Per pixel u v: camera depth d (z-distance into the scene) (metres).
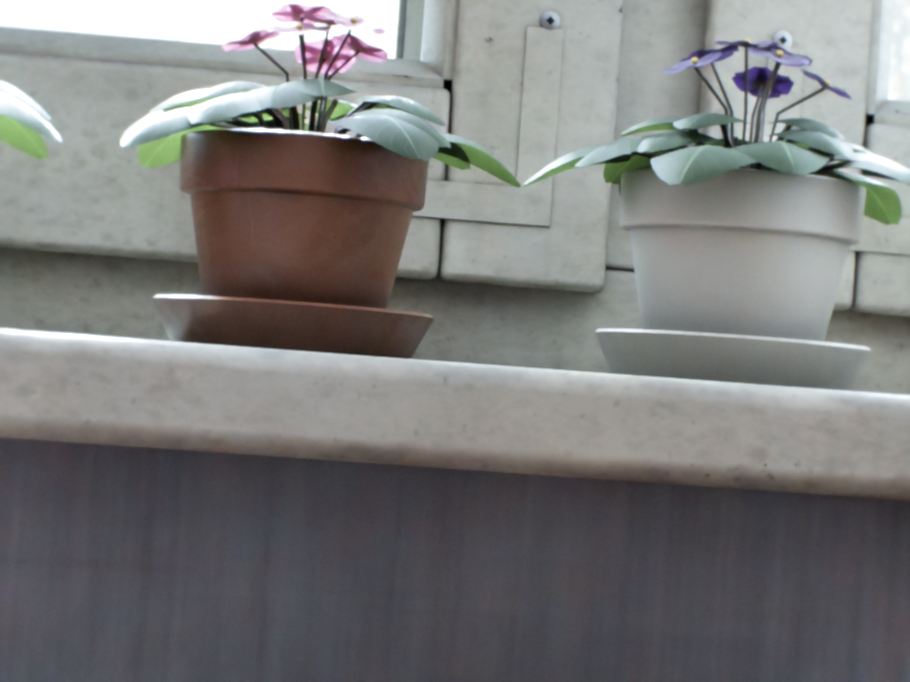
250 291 0.949
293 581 1.018
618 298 1.166
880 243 1.157
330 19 0.971
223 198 0.949
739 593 1.032
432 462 0.876
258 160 0.938
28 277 1.144
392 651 1.021
